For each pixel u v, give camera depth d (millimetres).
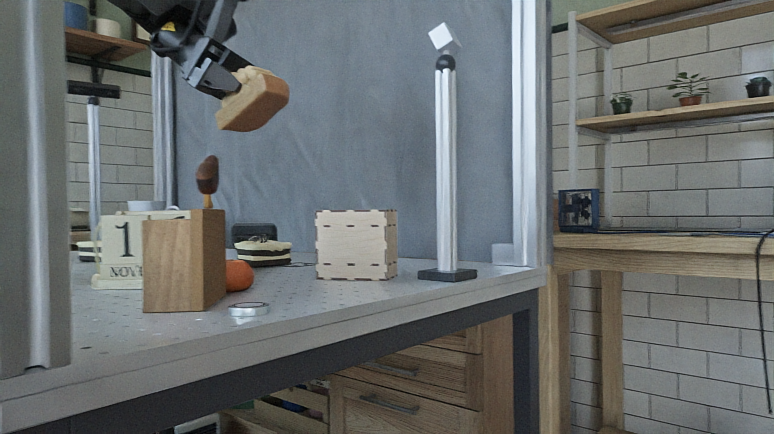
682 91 1613
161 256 523
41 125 337
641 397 1703
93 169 1437
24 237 338
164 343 401
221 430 2263
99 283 690
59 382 343
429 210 1083
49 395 340
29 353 340
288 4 1311
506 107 977
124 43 2070
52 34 341
